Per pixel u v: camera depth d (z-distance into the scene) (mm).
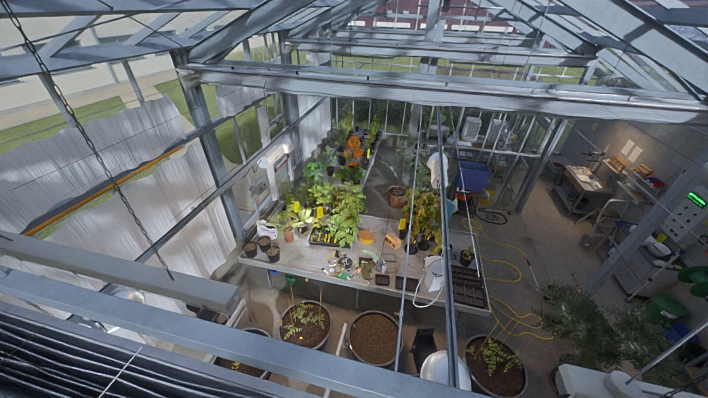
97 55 2351
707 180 4332
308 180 5080
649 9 2363
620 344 2316
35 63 1985
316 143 8491
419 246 4820
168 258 3558
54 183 2255
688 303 4321
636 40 2339
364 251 4696
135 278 1097
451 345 1434
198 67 3179
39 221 2263
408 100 2882
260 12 2907
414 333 4312
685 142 4773
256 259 4505
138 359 655
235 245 4931
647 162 5463
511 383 3490
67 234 2383
